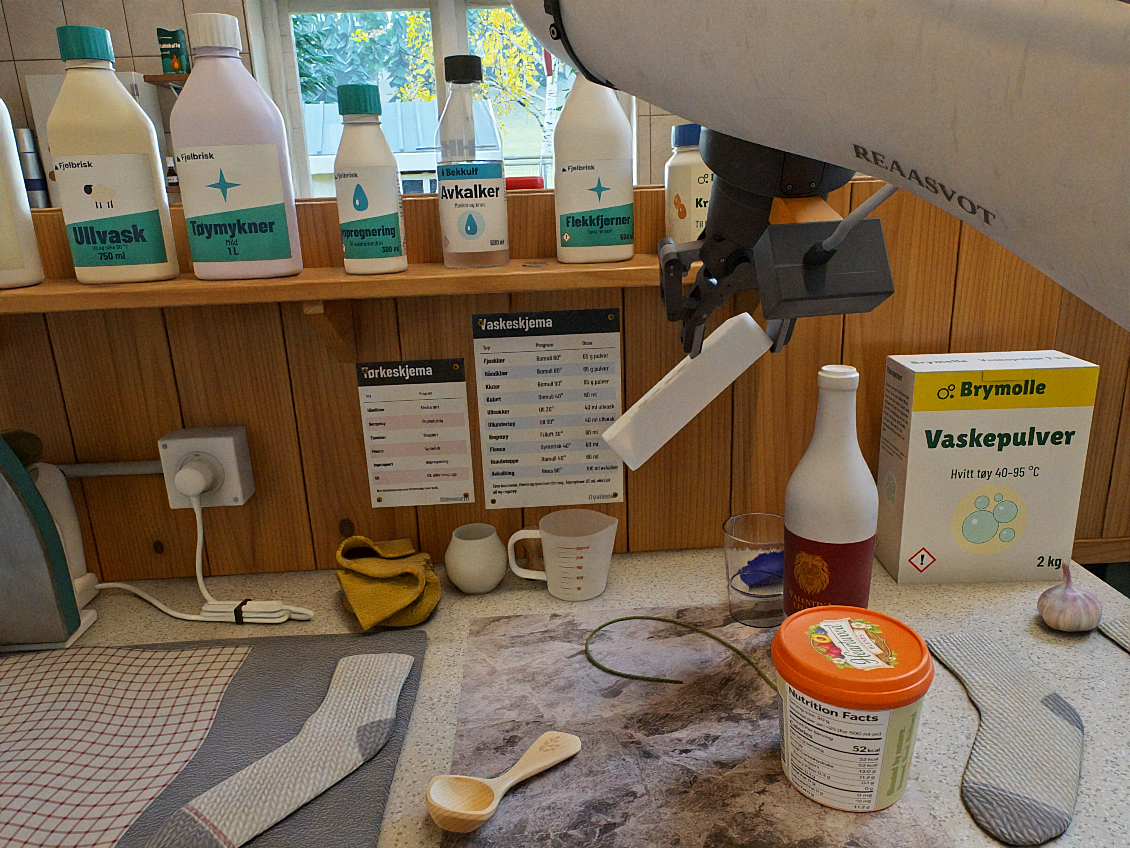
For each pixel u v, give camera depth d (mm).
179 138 762
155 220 797
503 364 942
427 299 917
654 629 839
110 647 829
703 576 950
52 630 826
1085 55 191
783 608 778
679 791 614
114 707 730
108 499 965
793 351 956
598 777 632
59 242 880
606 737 678
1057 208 206
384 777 631
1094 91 190
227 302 761
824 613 642
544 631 844
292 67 3123
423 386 944
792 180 473
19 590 812
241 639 836
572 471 983
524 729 692
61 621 826
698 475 994
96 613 901
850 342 956
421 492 981
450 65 773
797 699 582
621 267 772
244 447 940
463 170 781
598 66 342
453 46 3084
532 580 956
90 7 2839
